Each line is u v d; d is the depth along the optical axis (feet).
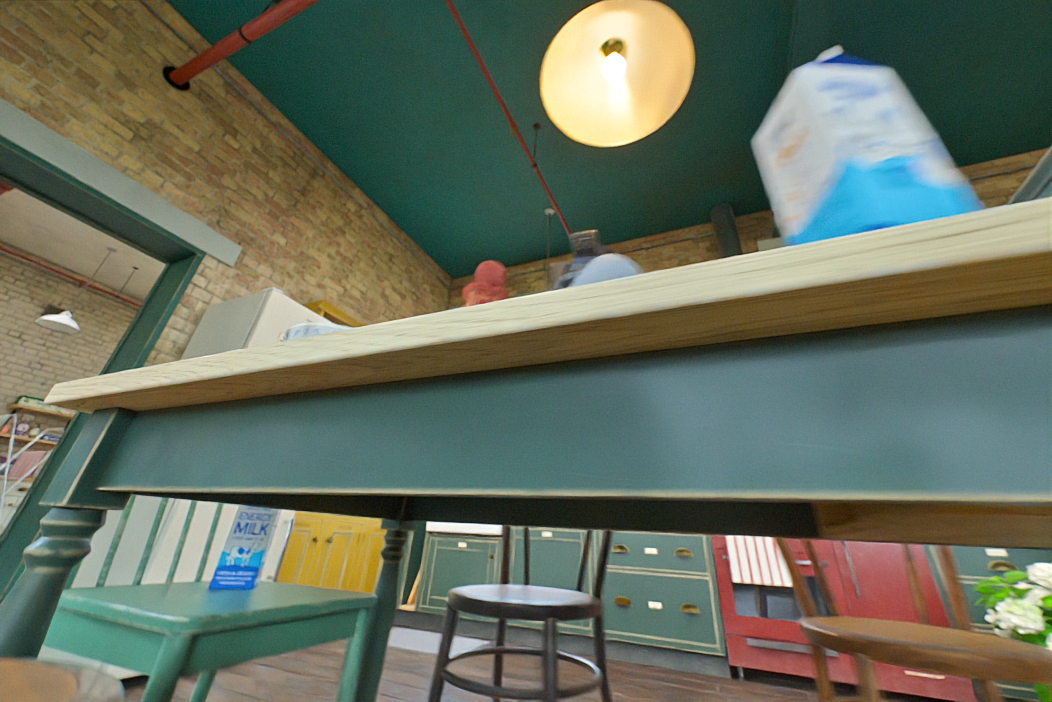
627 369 1.140
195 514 6.013
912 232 0.798
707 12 8.310
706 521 2.821
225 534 6.329
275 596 2.664
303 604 2.466
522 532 9.457
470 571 9.539
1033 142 10.448
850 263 0.817
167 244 8.211
